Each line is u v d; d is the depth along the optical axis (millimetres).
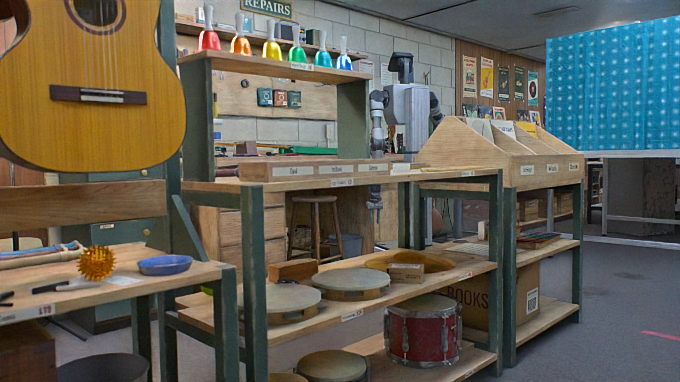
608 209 5519
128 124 1034
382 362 1939
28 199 1039
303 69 1454
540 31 5351
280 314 1285
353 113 1714
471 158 2168
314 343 2414
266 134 3808
